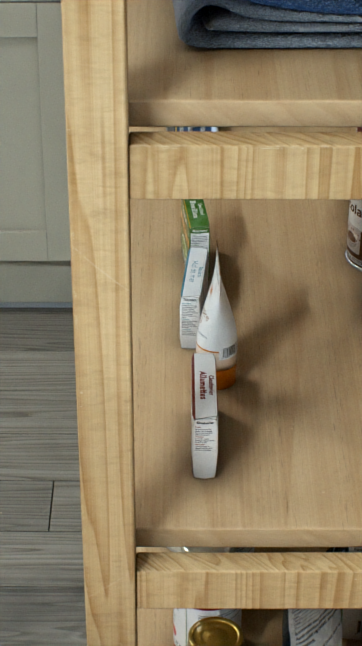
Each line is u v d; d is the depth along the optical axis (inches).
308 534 53.06
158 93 44.96
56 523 109.64
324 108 44.67
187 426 57.91
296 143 44.13
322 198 44.87
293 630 62.55
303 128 79.78
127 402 48.52
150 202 72.93
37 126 122.65
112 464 49.80
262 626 71.42
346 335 63.18
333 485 54.91
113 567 52.10
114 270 46.00
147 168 44.39
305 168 44.36
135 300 65.50
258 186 44.67
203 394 55.16
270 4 47.12
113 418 48.84
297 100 44.58
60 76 120.04
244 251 69.00
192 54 47.44
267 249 69.15
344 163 44.27
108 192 44.63
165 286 66.46
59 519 110.02
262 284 66.59
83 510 50.82
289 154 44.13
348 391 59.82
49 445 117.39
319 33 48.06
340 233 70.38
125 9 41.78
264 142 44.19
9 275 132.50
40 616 101.57
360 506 53.91
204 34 48.02
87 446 49.43
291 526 53.01
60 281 132.79
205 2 47.05
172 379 60.53
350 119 44.85
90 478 50.11
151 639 70.71
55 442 117.71
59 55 119.11
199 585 52.72
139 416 58.46
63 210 126.27
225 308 57.97
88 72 42.66
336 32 48.12
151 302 65.36
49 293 133.43
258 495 54.44
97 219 45.09
